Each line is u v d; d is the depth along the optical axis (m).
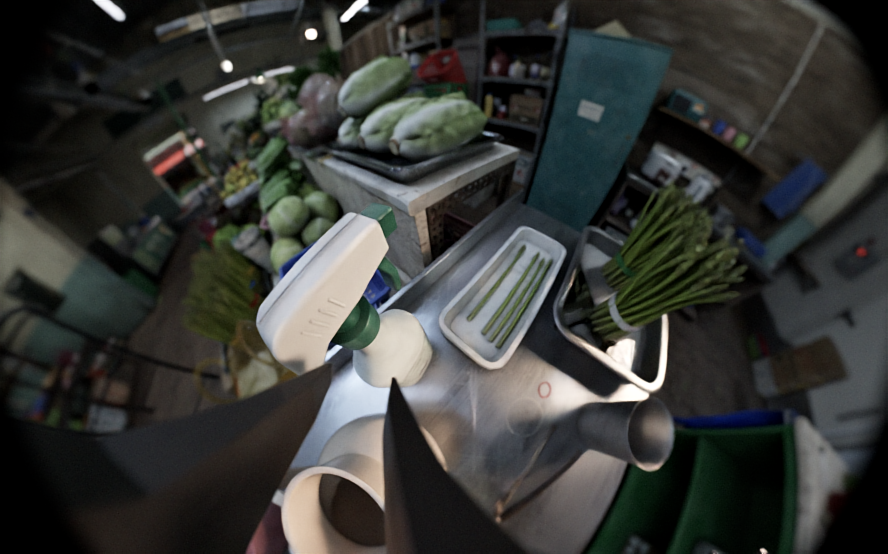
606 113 0.692
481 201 1.875
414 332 0.157
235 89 2.022
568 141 0.976
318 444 0.164
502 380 0.235
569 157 1.043
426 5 0.809
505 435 0.184
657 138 0.725
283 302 0.053
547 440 0.164
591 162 0.952
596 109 0.718
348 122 0.403
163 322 0.814
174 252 1.733
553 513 0.101
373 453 0.098
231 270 0.493
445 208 0.354
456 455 0.170
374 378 0.127
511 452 0.168
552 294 0.326
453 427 0.196
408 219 0.317
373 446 0.104
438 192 0.307
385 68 0.302
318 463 0.090
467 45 1.065
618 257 0.293
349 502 0.095
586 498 0.104
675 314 0.929
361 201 0.451
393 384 0.053
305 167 0.856
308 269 0.062
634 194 1.086
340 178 0.469
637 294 0.189
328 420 0.190
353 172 0.369
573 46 0.544
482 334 0.282
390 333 0.129
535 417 0.195
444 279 0.357
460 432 0.191
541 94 1.138
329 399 0.211
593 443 0.135
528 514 0.107
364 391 0.225
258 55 1.897
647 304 0.165
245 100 2.392
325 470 0.063
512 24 0.706
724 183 0.467
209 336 0.362
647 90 0.450
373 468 0.081
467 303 0.319
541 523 0.095
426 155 0.305
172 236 1.660
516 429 0.188
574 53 0.571
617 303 0.219
